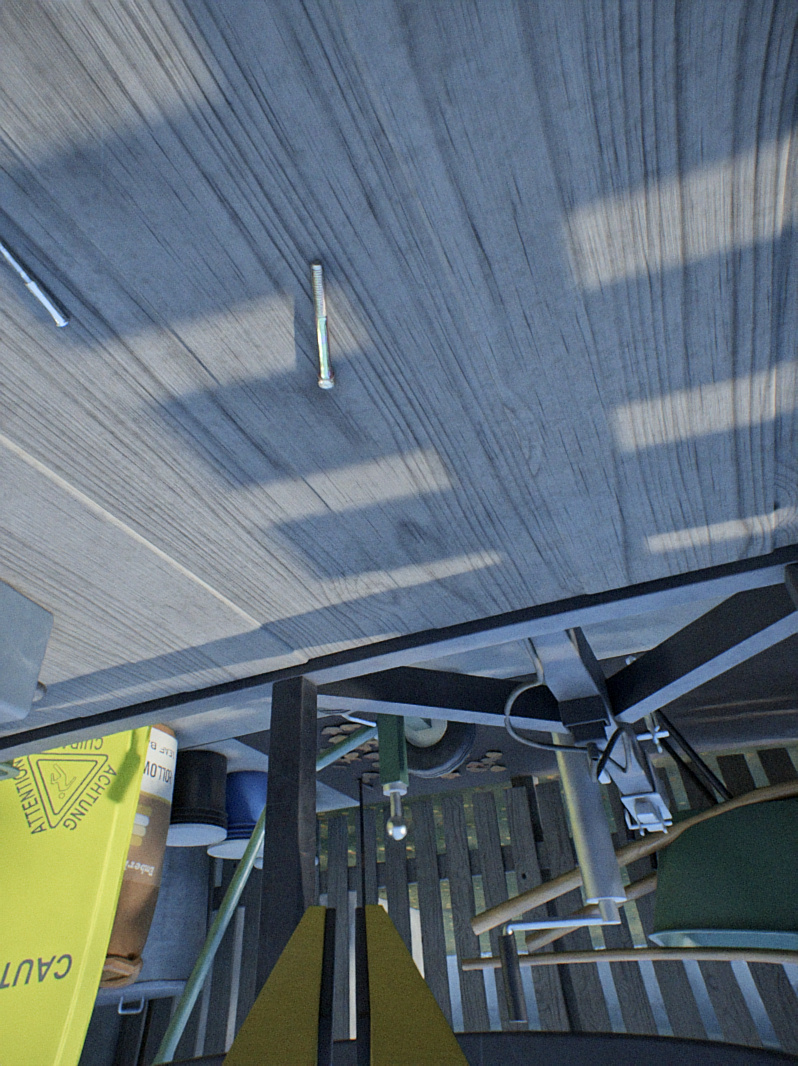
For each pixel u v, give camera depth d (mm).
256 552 503
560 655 746
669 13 247
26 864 1247
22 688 504
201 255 309
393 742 1599
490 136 272
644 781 1149
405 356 359
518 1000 971
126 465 421
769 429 416
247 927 2877
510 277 322
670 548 517
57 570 505
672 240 312
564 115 268
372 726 1653
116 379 366
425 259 314
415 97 260
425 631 619
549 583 554
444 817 2767
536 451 422
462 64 253
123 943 1811
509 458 428
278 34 245
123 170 279
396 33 245
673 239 312
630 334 353
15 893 1229
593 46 252
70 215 293
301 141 272
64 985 1201
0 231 300
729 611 767
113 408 382
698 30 252
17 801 1280
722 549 520
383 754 1594
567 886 1827
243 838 2419
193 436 402
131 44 247
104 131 267
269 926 542
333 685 833
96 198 287
